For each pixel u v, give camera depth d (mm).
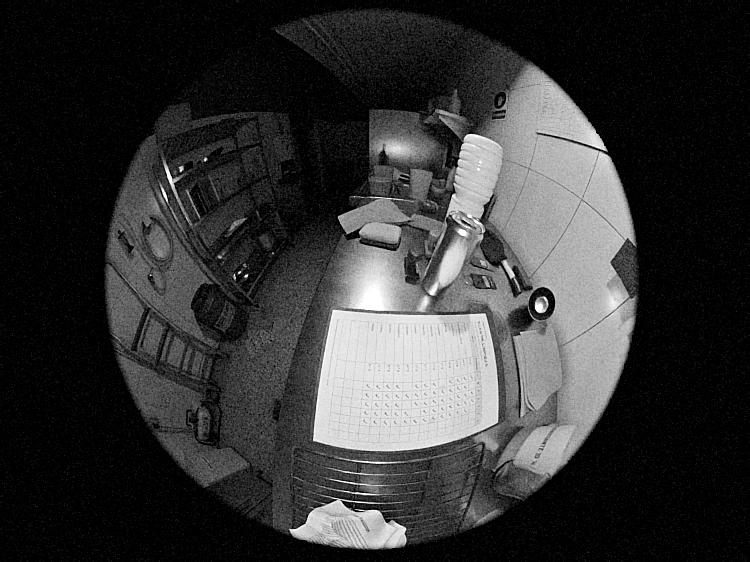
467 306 226
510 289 247
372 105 1846
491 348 167
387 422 118
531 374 106
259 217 1078
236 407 482
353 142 2873
